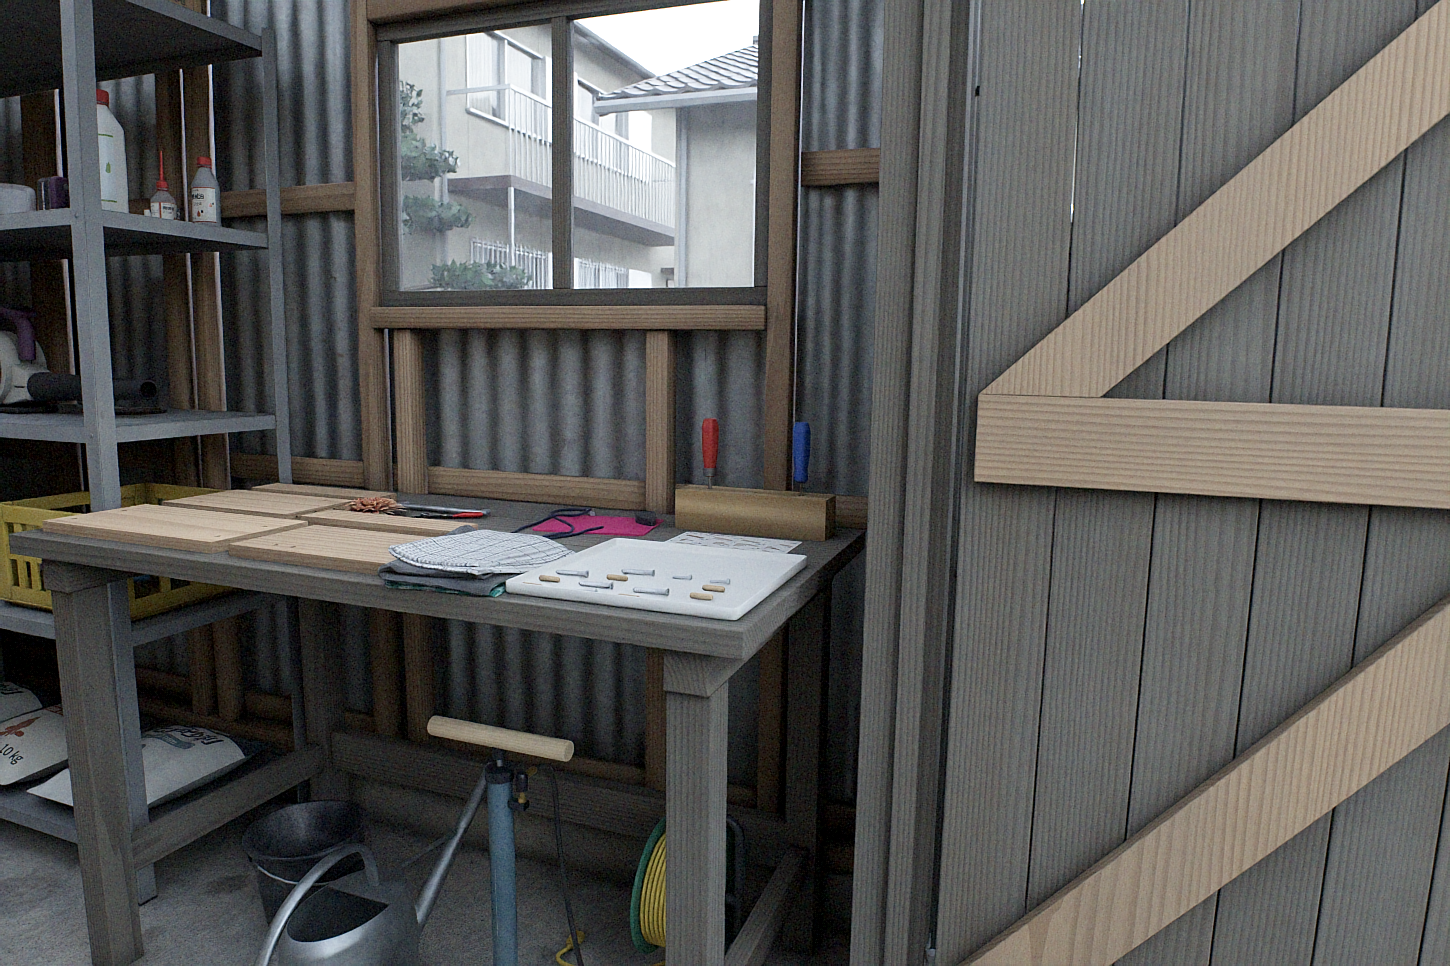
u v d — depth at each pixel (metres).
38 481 2.524
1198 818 1.006
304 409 2.162
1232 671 0.997
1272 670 0.984
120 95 2.234
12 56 2.013
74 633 1.473
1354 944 0.990
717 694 1.099
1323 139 0.889
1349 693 0.943
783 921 1.506
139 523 1.477
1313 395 0.939
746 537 1.545
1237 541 0.979
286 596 2.075
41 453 2.468
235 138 2.127
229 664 2.249
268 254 1.970
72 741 1.511
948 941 1.138
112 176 1.674
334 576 1.231
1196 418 0.955
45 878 1.835
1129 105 0.959
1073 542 1.033
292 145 2.081
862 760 1.178
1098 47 0.961
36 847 1.950
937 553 1.112
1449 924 0.957
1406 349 0.907
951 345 1.076
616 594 1.109
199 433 1.839
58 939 1.644
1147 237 0.970
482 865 1.949
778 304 1.645
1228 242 0.927
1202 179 0.946
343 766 2.027
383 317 1.933
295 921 1.455
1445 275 0.888
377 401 1.986
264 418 1.991
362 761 2.006
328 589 1.227
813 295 1.693
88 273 1.596
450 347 1.989
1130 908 1.041
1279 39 0.908
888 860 1.183
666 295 1.747
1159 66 0.945
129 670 1.718
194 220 1.886
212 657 2.308
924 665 1.135
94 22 1.807
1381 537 0.935
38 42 1.922
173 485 2.134
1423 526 0.922
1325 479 0.924
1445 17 0.843
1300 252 0.926
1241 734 1.001
